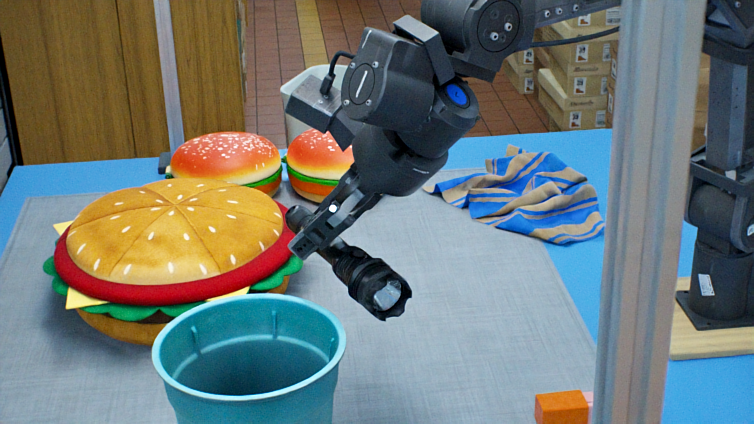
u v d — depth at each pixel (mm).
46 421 1116
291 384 1034
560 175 1543
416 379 1167
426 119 903
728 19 1042
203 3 3536
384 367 1188
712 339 1205
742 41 1071
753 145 1148
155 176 1659
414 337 1240
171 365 969
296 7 5878
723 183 1159
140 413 1124
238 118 3716
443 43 951
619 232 364
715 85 1129
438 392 1145
